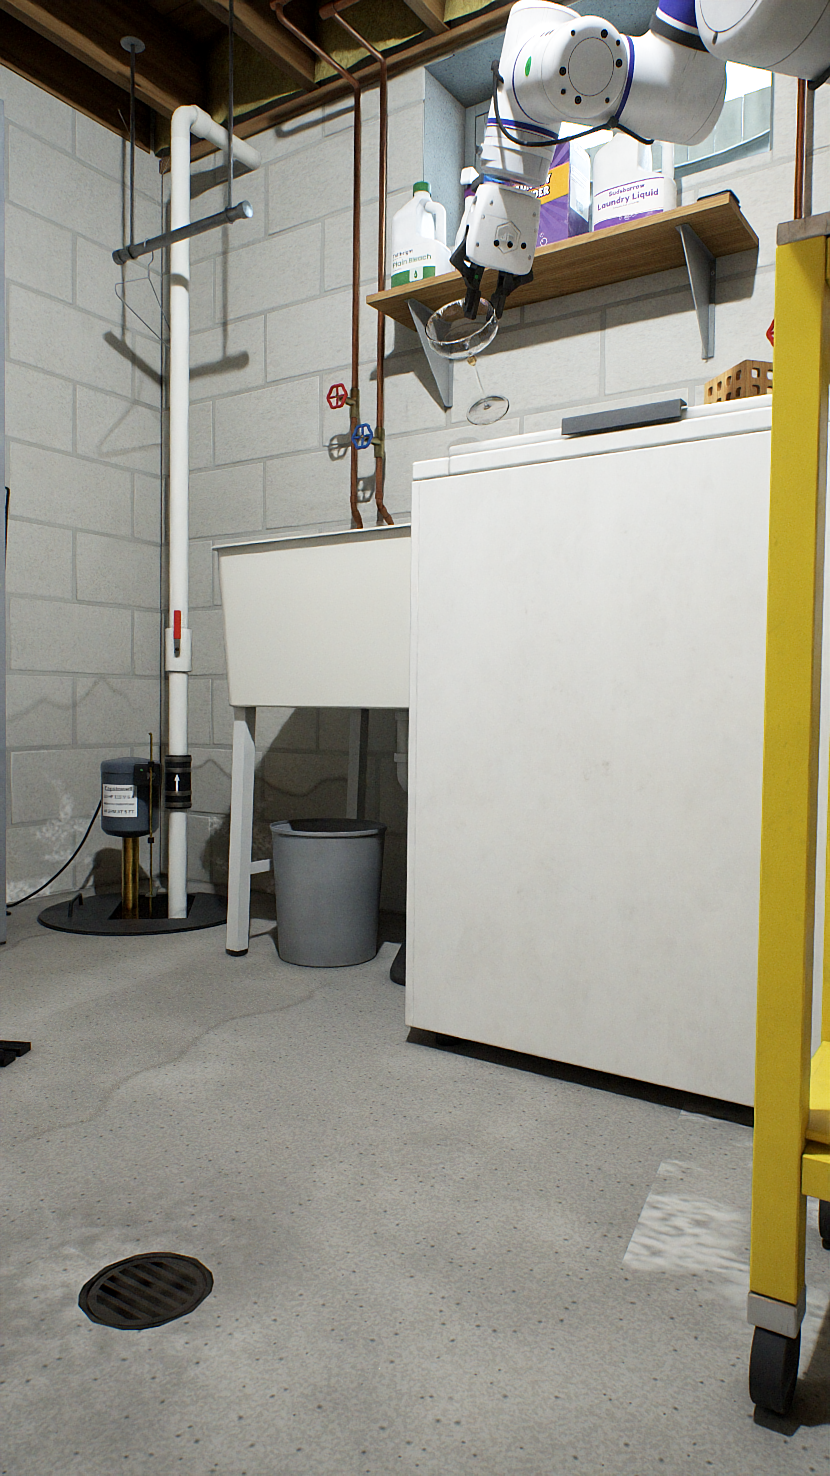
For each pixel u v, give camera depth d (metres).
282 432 2.692
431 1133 1.220
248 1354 0.801
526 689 1.404
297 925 1.986
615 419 1.314
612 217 1.983
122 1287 0.924
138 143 2.854
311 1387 0.764
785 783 0.722
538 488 1.386
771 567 0.724
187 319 2.509
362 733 2.361
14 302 2.547
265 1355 0.800
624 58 1.137
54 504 2.666
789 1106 0.726
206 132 2.551
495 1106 1.305
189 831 2.936
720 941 1.255
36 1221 1.002
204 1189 1.072
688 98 1.201
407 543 1.739
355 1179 1.099
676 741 1.281
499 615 1.426
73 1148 1.167
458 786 1.472
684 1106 1.313
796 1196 0.725
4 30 2.495
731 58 0.721
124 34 2.545
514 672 1.414
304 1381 0.770
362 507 2.544
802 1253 0.743
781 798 0.724
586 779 1.355
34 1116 1.255
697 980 1.273
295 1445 0.704
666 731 1.289
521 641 1.407
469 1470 0.683
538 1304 0.873
